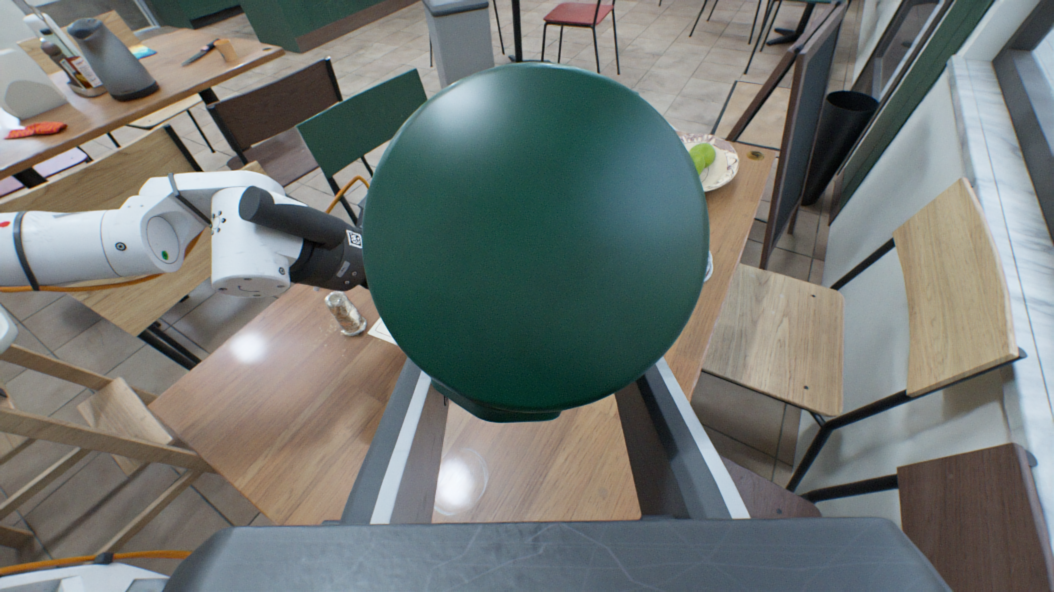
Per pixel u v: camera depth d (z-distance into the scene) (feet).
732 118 8.312
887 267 3.740
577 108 0.194
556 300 0.193
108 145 9.139
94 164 3.375
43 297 6.074
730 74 9.688
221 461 1.836
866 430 2.995
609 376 0.204
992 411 2.008
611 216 0.191
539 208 0.189
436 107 0.201
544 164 0.190
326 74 4.743
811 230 6.071
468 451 1.802
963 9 4.411
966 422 2.135
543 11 13.647
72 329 5.628
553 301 0.193
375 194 0.204
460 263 0.194
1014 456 1.516
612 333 0.198
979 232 2.313
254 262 1.220
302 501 1.706
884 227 4.171
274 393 2.047
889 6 8.551
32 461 4.422
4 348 2.333
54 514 4.050
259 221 1.190
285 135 5.845
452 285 0.196
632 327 0.198
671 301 0.200
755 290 3.513
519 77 0.198
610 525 0.168
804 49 3.465
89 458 4.408
